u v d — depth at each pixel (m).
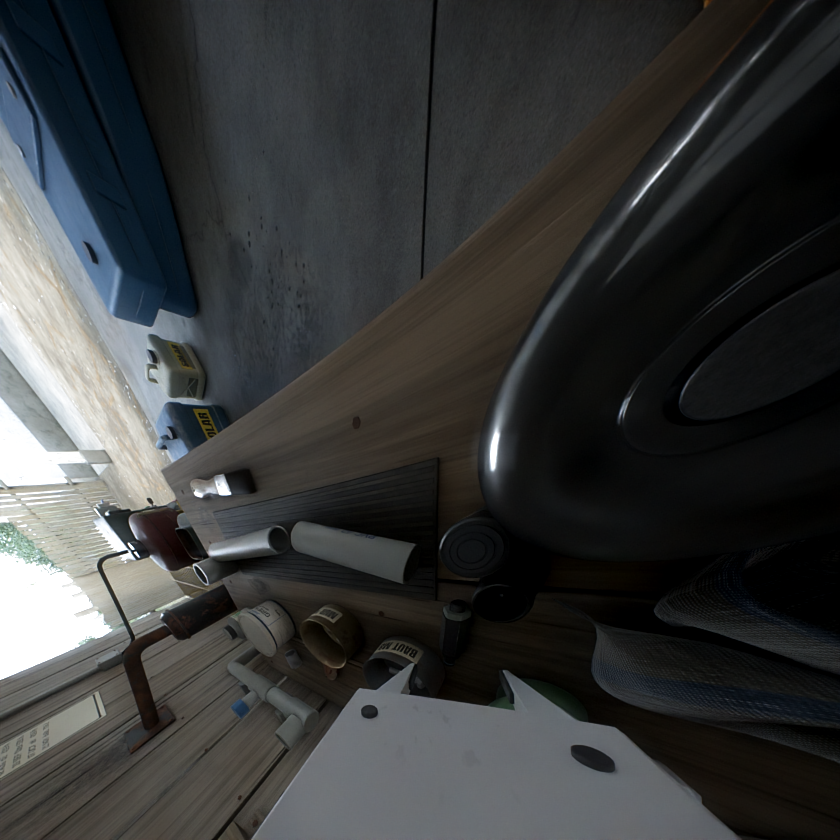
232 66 0.811
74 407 2.863
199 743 0.634
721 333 0.070
